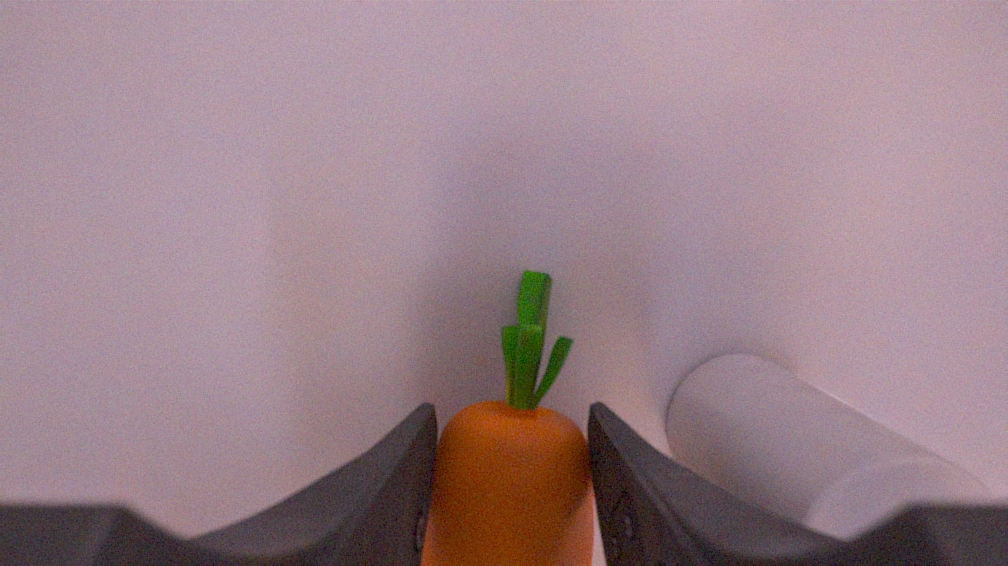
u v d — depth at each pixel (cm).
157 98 15.4
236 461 16.6
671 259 16.5
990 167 16.6
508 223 16.2
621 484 11.0
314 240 16.0
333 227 16.0
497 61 15.7
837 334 16.9
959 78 16.2
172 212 15.8
